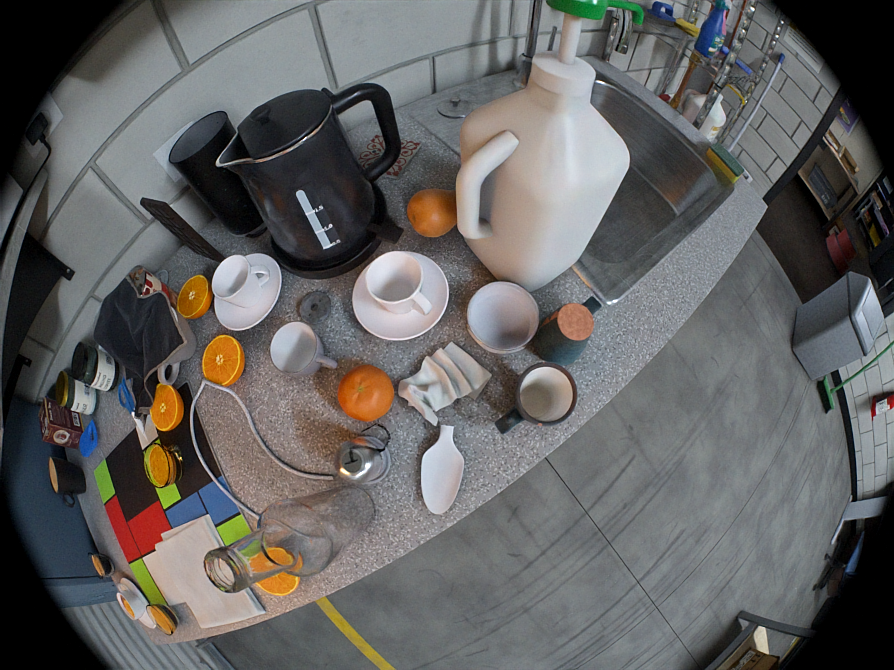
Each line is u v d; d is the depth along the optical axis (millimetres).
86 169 227
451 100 542
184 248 500
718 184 525
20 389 247
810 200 1758
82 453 372
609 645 969
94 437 384
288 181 310
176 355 385
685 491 1172
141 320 369
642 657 911
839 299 885
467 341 439
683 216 494
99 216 309
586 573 1102
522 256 364
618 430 1269
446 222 437
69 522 272
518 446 401
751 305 1413
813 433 1162
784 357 1319
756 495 1117
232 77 324
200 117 343
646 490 1190
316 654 988
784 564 918
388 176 514
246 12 232
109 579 294
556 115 232
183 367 436
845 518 782
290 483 390
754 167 1294
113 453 388
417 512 381
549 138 242
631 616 1011
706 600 973
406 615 1072
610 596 1058
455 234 483
